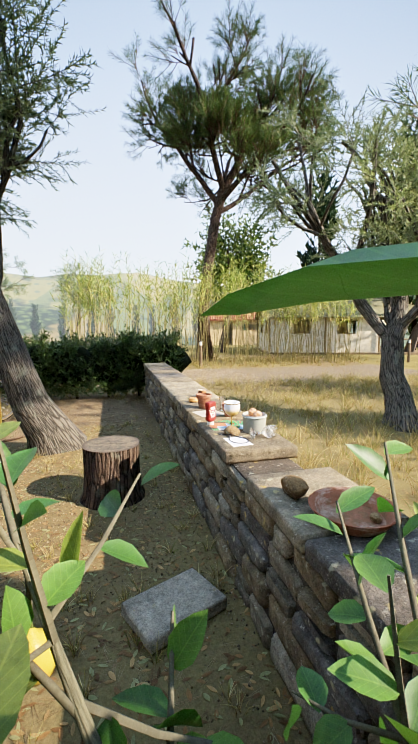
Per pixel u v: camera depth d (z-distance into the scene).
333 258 0.087
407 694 0.395
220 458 2.242
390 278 0.058
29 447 4.136
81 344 7.837
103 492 2.909
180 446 3.618
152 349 7.530
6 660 0.201
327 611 1.188
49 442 4.142
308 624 1.250
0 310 3.986
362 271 0.056
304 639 1.263
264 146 13.348
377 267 0.054
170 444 4.241
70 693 0.355
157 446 4.470
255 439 2.311
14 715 0.175
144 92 14.304
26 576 0.433
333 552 1.142
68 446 4.278
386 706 0.906
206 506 2.756
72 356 7.286
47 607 0.382
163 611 1.761
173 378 5.164
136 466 3.055
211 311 0.087
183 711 0.373
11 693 0.184
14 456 0.433
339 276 0.060
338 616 0.498
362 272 0.057
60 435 4.230
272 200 5.521
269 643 1.622
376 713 0.931
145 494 3.165
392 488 0.553
